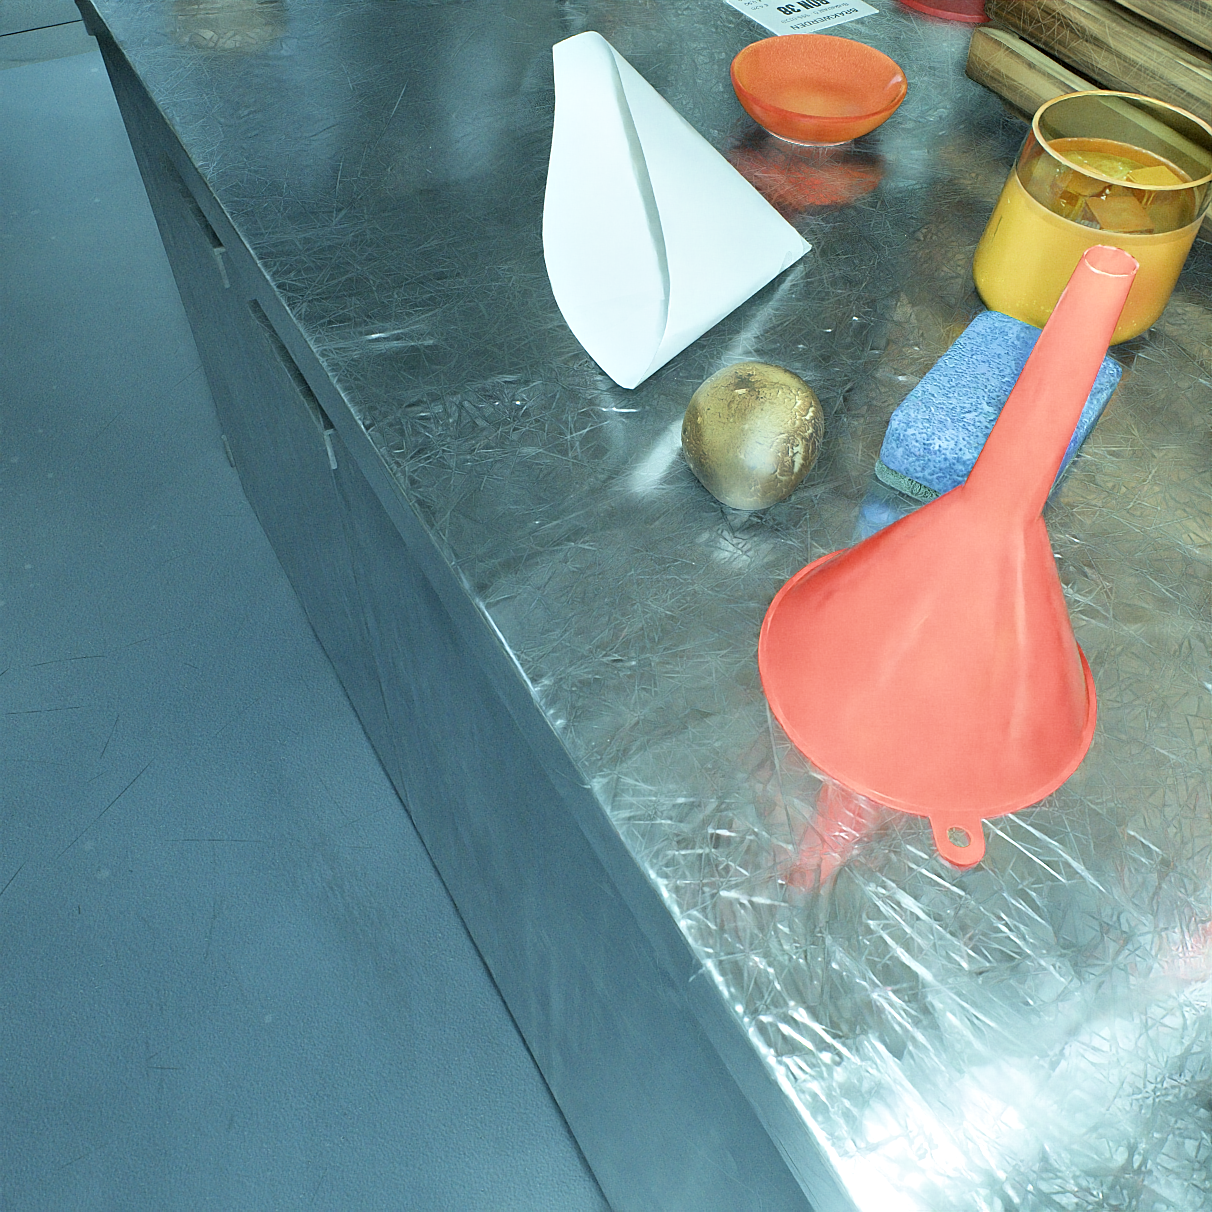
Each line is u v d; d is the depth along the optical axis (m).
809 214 0.574
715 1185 0.561
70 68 2.474
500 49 0.679
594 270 0.534
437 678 0.710
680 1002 0.483
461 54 0.673
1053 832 0.355
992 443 0.305
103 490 1.668
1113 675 0.394
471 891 0.971
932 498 0.440
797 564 0.423
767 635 0.399
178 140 0.606
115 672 1.462
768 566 0.422
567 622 0.403
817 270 0.543
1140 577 0.424
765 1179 0.471
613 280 0.531
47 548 1.593
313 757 1.390
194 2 0.707
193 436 1.746
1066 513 0.444
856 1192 0.288
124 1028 1.178
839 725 0.361
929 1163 0.293
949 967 0.326
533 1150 1.114
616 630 0.401
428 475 0.448
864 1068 0.308
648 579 0.417
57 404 1.784
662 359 0.449
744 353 0.502
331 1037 1.178
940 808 0.357
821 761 0.367
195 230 0.673
